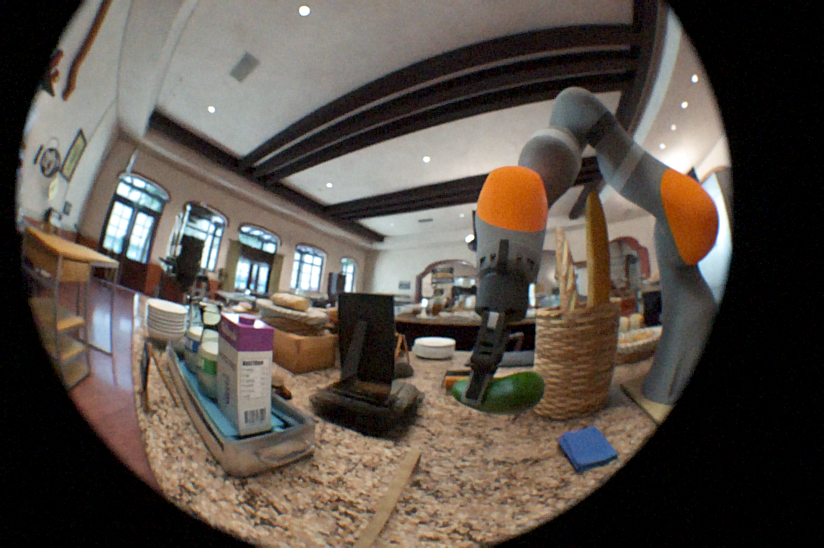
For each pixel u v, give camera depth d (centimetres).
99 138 193.1
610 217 520.8
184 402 20.2
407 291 987.4
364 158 479.0
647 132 179.3
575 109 35.4
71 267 44.3
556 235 54.0
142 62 158.2
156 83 218.0
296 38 222.3
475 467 15.9
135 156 214.7
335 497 11.1
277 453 16.1
